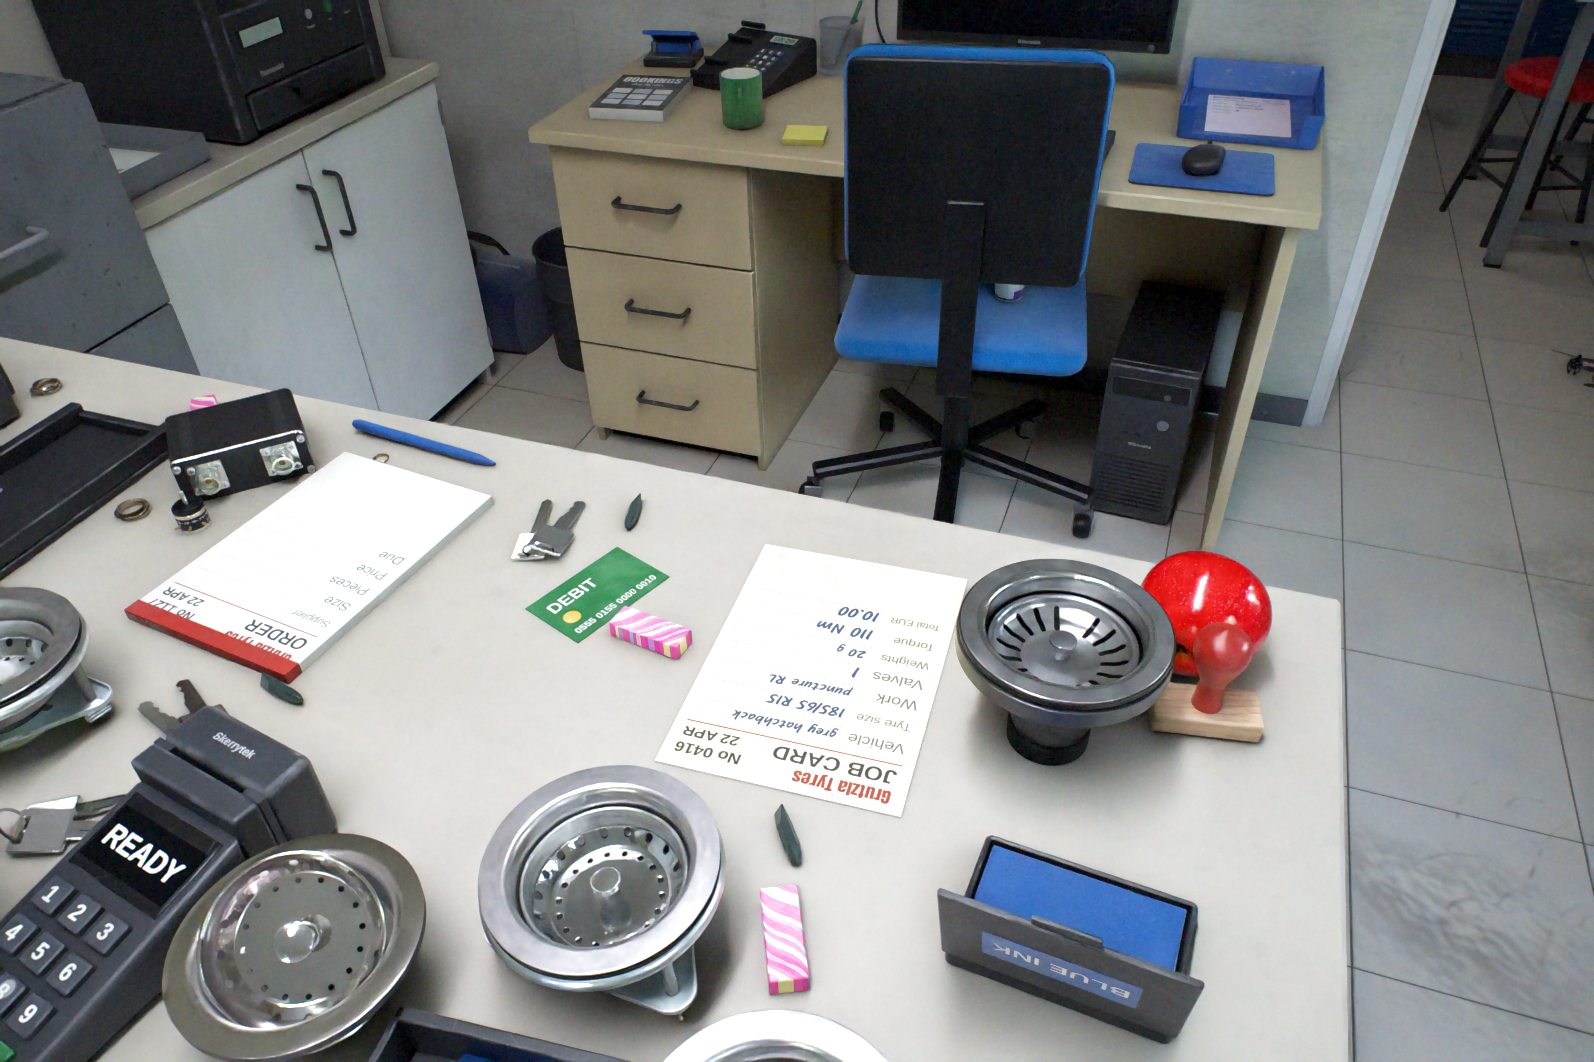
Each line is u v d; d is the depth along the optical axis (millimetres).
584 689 709
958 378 1966
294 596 774
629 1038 532
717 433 2487
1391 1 2069
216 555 811
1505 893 1653
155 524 855
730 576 791
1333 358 2501
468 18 2731
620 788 565
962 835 616
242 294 2025
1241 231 2330
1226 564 666
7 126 1434
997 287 2125
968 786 642
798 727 679
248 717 698
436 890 597
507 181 2975
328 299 2232
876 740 669
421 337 2532
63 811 632
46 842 620
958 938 521
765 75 2274
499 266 2895
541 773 657
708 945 568
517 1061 502
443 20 2757
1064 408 2707
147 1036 538
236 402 913
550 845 561
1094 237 2444
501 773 658
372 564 799
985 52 1637
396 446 930
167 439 877
